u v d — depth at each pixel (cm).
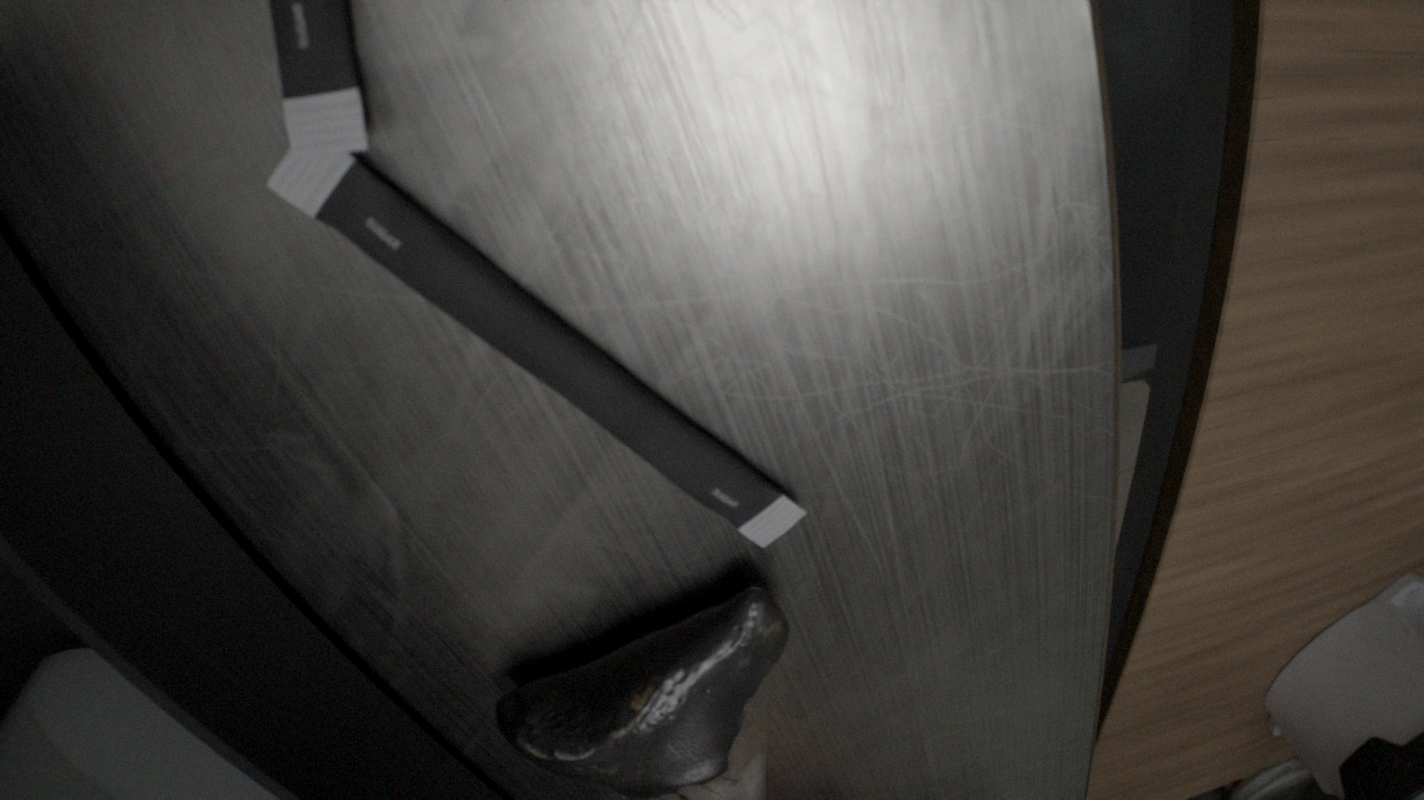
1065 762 23.8
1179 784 56.5
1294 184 24.5
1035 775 24.1
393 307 11.9
